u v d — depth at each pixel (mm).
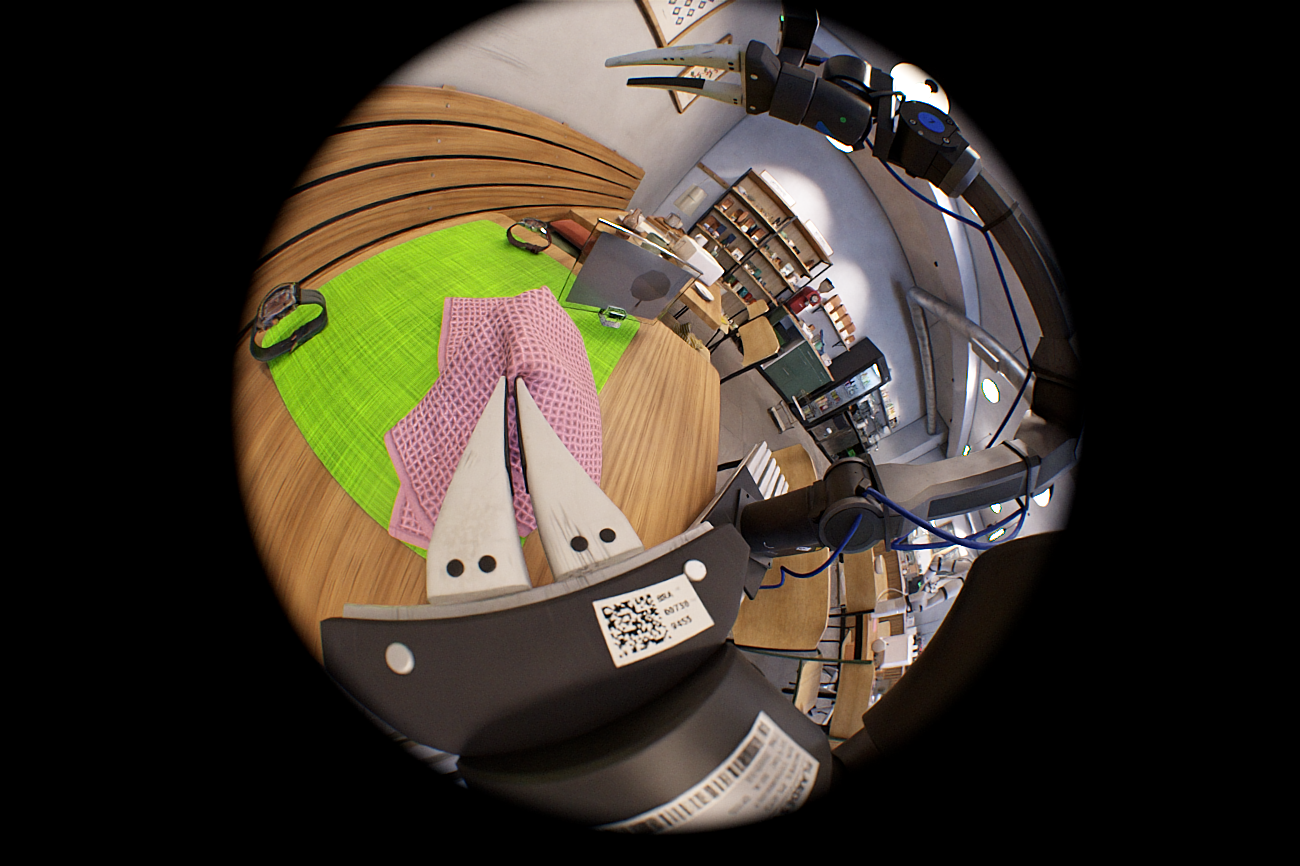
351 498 55
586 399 185
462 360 119
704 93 85
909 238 1253
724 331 1607
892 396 3184
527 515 133
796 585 270
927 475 103
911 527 95
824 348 3109
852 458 180
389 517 72
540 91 194
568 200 802
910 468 124
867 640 439
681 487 253
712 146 1552
